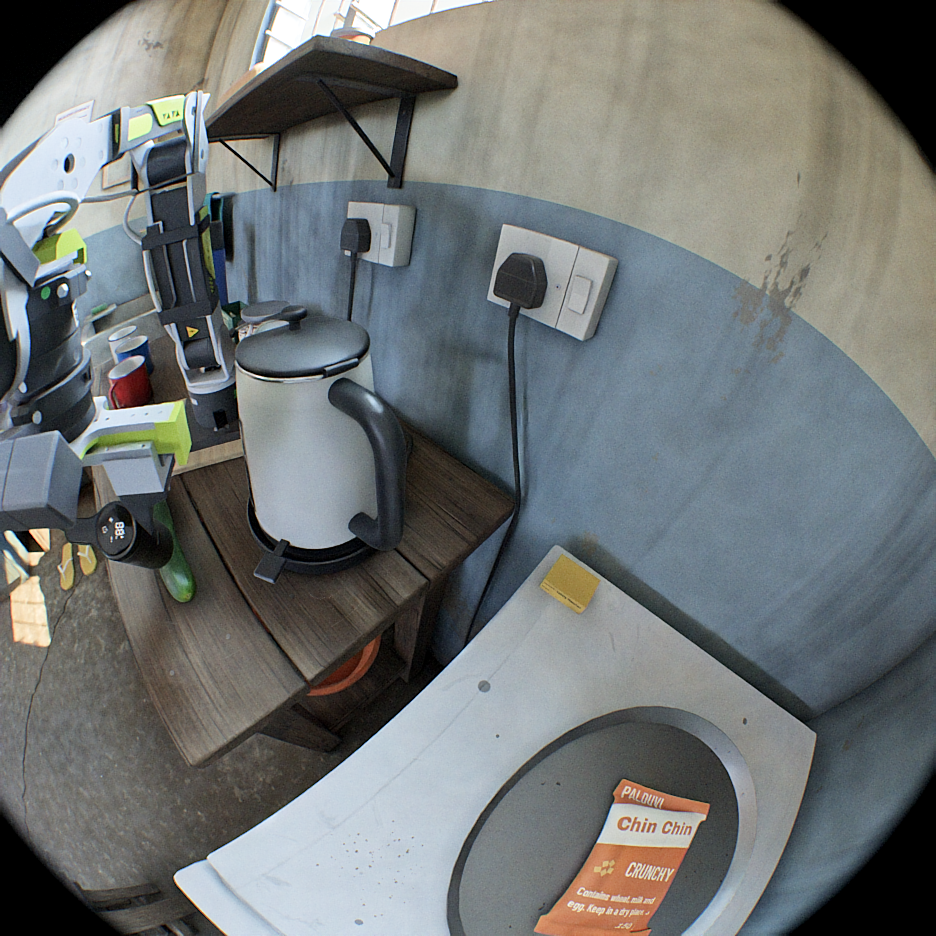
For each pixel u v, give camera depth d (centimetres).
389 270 47.6
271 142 49.8
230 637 27.7
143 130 8.3
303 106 30.8
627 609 36.5
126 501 16.0
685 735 24.7
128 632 23.8
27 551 78.2
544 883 14.2
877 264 9.2
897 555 14.5
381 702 93.7
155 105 7.7
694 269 23.4
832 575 22.1
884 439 14.6
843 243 11.3
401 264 43.4
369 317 55.4
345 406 24.1
